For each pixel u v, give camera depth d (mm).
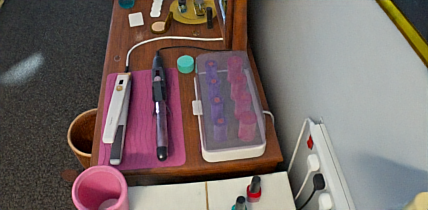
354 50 498
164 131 766
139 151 775
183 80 947
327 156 572
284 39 888
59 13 2643
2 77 2119
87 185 633
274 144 745
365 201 450
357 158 488
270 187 661
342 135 548
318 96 664
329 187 530
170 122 835
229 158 716
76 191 593
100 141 808
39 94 1972
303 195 764
